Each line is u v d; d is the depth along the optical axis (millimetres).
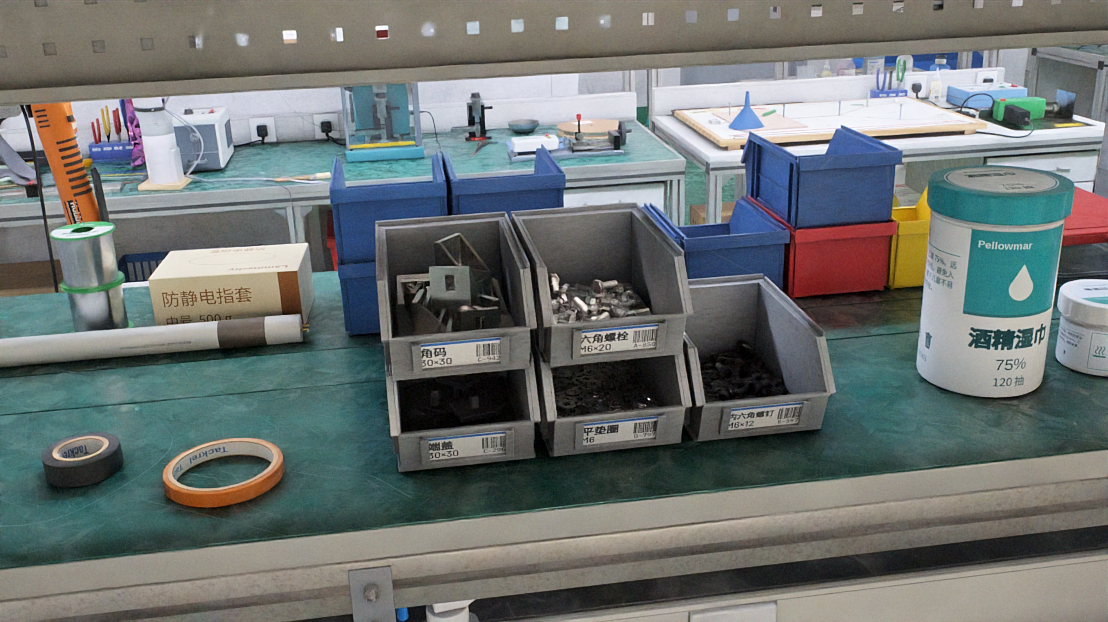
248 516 716
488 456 761
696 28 932
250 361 967
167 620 696
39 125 1234
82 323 1024
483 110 3665
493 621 990
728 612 1009
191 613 697
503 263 848
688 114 3811
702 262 1041
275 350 990
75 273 1005
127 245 3908
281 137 3763
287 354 980
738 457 769
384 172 3278
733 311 914
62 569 675
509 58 917
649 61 886
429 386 875
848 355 933
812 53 904
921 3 954
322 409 868
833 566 1050
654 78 3992
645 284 844
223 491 725
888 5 950
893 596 1039
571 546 722
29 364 974
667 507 725
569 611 999
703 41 937
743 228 1150
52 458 766
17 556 680
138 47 870
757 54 897
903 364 911
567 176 3267
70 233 1004
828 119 3636
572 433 763
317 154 3562
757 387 825
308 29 885
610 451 784
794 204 1036
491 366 738
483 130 3721
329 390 902
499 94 3918
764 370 870
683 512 729
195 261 1056
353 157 3415
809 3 939
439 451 753
